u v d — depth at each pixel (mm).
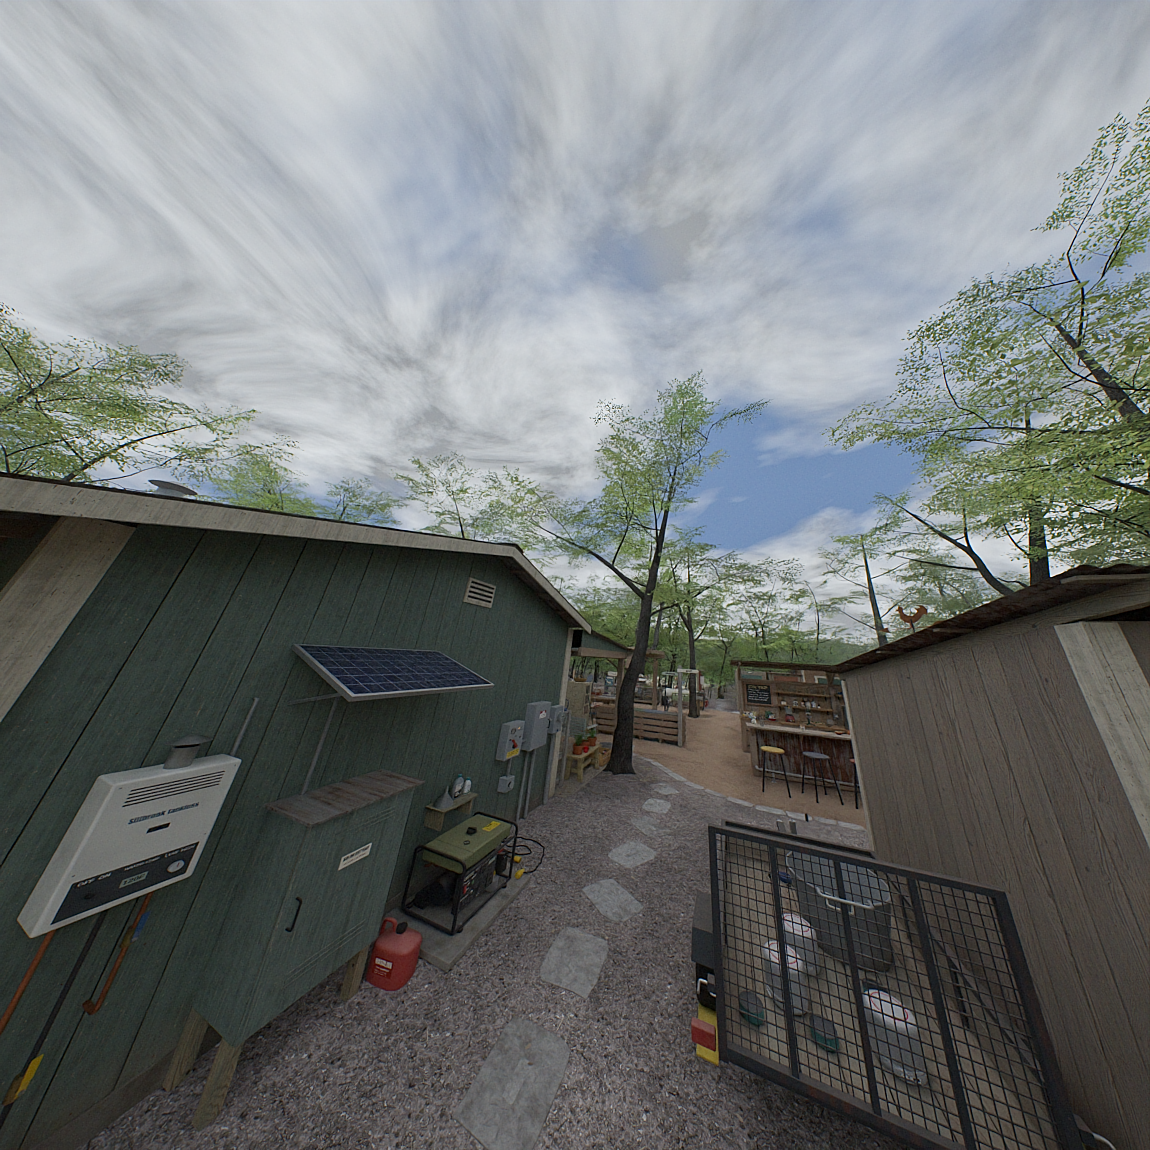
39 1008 1135
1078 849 1242
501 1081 1429
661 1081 1464
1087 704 1167
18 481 992
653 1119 1342
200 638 1527
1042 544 6872
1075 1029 1291
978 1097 1218
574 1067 1496
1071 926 1285
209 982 1454
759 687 7981
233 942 1487
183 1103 1307
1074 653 1201
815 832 3798
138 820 1236
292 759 1829
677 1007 1782
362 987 1789
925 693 2159
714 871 1539
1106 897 1156
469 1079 1432
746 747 7154
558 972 1935
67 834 1181
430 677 2085
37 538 1370
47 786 1169
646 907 2490
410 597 2558
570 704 8648
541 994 1808
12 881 1104
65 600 1209
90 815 1173
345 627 2111
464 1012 1695
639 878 2816
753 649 19796
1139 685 1070
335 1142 1229
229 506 1423
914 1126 1120
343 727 2070
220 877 1547
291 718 1827
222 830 1561
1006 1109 1184
